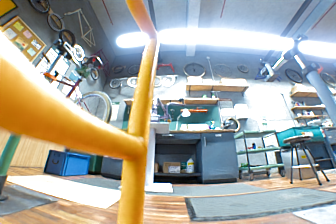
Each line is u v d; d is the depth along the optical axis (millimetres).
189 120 2827
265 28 2811
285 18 2430
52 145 1751
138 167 347
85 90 2707
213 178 1655
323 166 1757
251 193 900
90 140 200
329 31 2402
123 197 304
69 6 1868
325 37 2588
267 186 1082
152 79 511
